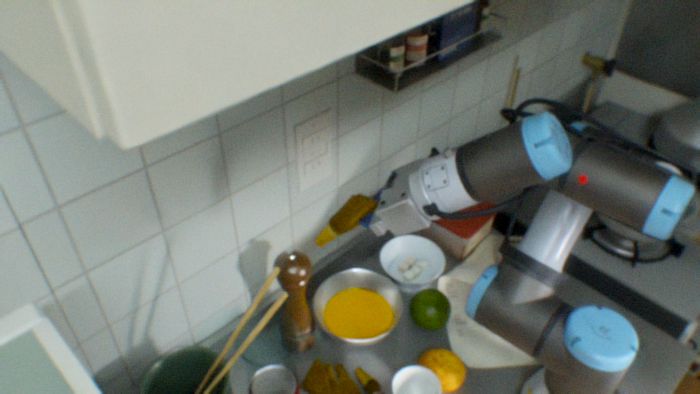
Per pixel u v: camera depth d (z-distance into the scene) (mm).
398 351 939
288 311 882
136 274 714
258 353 930
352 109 869
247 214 811
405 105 969
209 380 809
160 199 685
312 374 851
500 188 559
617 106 1534
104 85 195
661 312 1036
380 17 278
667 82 1479
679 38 1411
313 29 249
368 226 650
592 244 1131
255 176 785
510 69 1187
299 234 926
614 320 740
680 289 1047
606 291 1106
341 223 680
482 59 1083
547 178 541
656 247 1124
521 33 1146
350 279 995
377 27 279
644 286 1050
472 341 956
